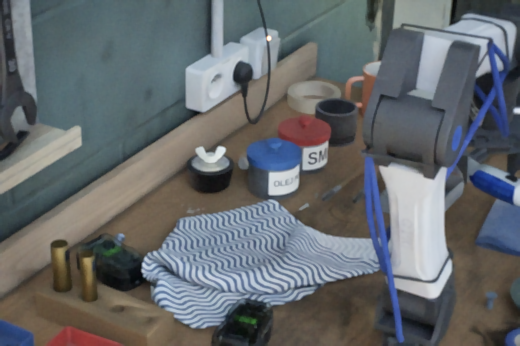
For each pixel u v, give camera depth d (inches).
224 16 70.61
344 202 65.97
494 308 56.40
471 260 60.49
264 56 73.23
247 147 72.21
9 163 51.47
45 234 58.03
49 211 58.77
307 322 54.99
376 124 41.66
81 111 59.68
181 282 57.26
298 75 80.47
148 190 66.19
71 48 57.30
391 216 45.09
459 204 66.09
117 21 60.29
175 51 66.53
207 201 65.69
